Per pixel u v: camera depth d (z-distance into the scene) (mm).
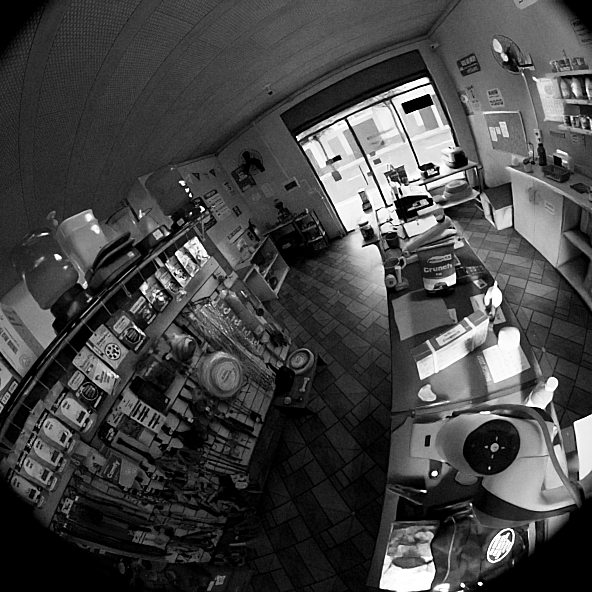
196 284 1374
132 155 1692
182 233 1199
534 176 1072
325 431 1415
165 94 1180
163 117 1488
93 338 598
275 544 627
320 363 2035
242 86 1863
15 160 386
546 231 1129
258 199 4357
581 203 582
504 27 525
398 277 1084
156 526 357
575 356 580
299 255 4800
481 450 117
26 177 559
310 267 4035
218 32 824
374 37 1684
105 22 256
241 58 1297
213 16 647
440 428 234
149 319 869
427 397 591
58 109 464
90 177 1342
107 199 2069
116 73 616
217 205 3663
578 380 462
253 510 917
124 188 2249
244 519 767
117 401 662
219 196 3772
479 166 2544
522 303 1222
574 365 551
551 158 981
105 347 632
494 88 1307
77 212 1601
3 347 217
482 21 689
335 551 503
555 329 841
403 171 3110
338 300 2810
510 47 569
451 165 2601
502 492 76
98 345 607
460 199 2798
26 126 326
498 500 71
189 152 2933
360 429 1298
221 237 3556
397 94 2595
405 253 1227
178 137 2147
